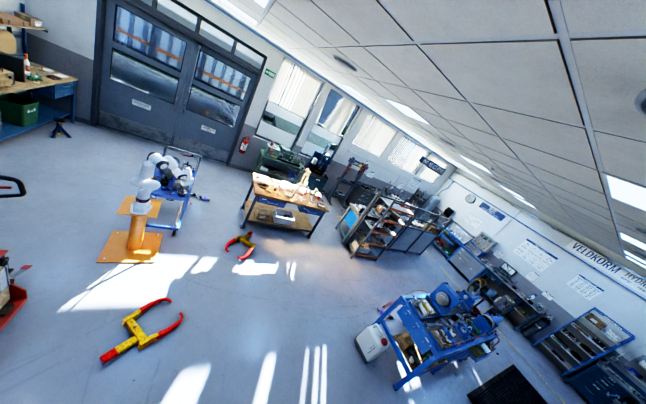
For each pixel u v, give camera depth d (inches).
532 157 65.66
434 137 156.54
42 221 92.19
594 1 17.01
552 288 230.27
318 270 154.26
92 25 134.28
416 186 342.21
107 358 67.24
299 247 165.16
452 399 120.93
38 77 118.90
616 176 44.89
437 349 98.02
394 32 40.59
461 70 39.80
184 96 175.19
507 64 30.52
